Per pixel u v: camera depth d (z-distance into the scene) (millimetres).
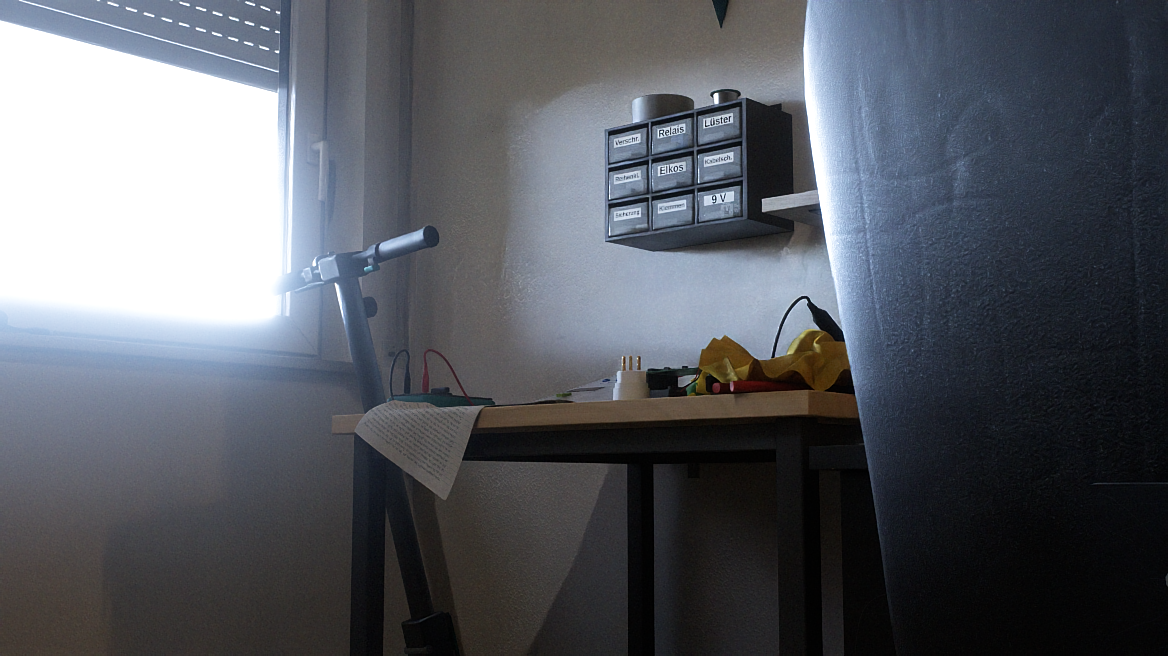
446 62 2925
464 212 2844
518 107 2765
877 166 801
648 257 2501
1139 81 660
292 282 2465
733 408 1481
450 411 1777
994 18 726
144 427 2410
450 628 2417
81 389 2325
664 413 1544
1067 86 691
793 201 2098
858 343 831
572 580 2553
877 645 1359
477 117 2844
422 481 1788
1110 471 683
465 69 2882
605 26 2625
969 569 761
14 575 2211
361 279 2814
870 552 1374
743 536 2307
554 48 2712
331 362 2698
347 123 2893
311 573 2658
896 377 801
